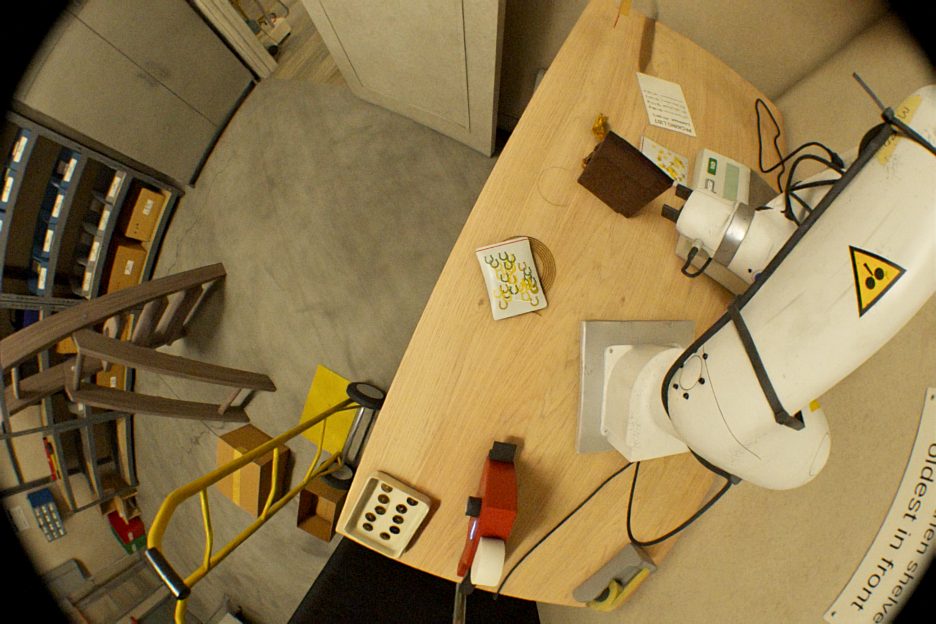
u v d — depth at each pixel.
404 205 1.319
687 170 0.402
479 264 0.402
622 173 0.320
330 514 1.260
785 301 0.086
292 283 1.308
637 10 0.462
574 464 0.392
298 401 1.287
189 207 1.331
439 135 1.332
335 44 0.890
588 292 0.401
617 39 0.420
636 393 0.305
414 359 0.398
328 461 1.144
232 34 0.869
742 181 0.348
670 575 0.338
